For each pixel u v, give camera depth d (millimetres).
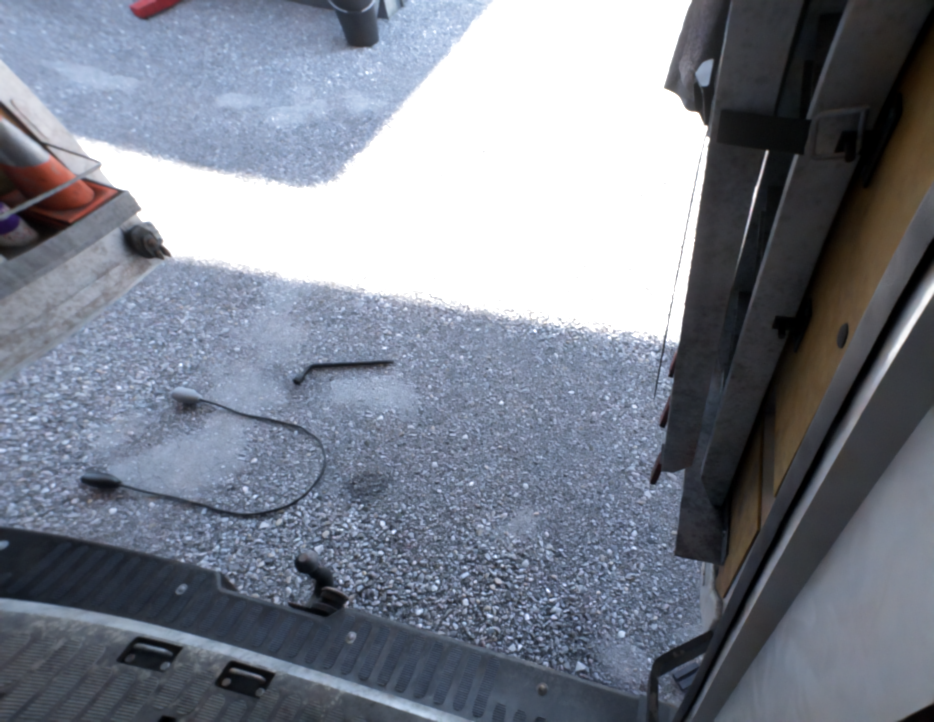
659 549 1731
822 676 198
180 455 1997
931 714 273
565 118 3380
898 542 153
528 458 1942
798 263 547
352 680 1109
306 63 3888
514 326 2341
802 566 228
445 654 1131
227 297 2495
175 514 1861
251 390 2169
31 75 3569
